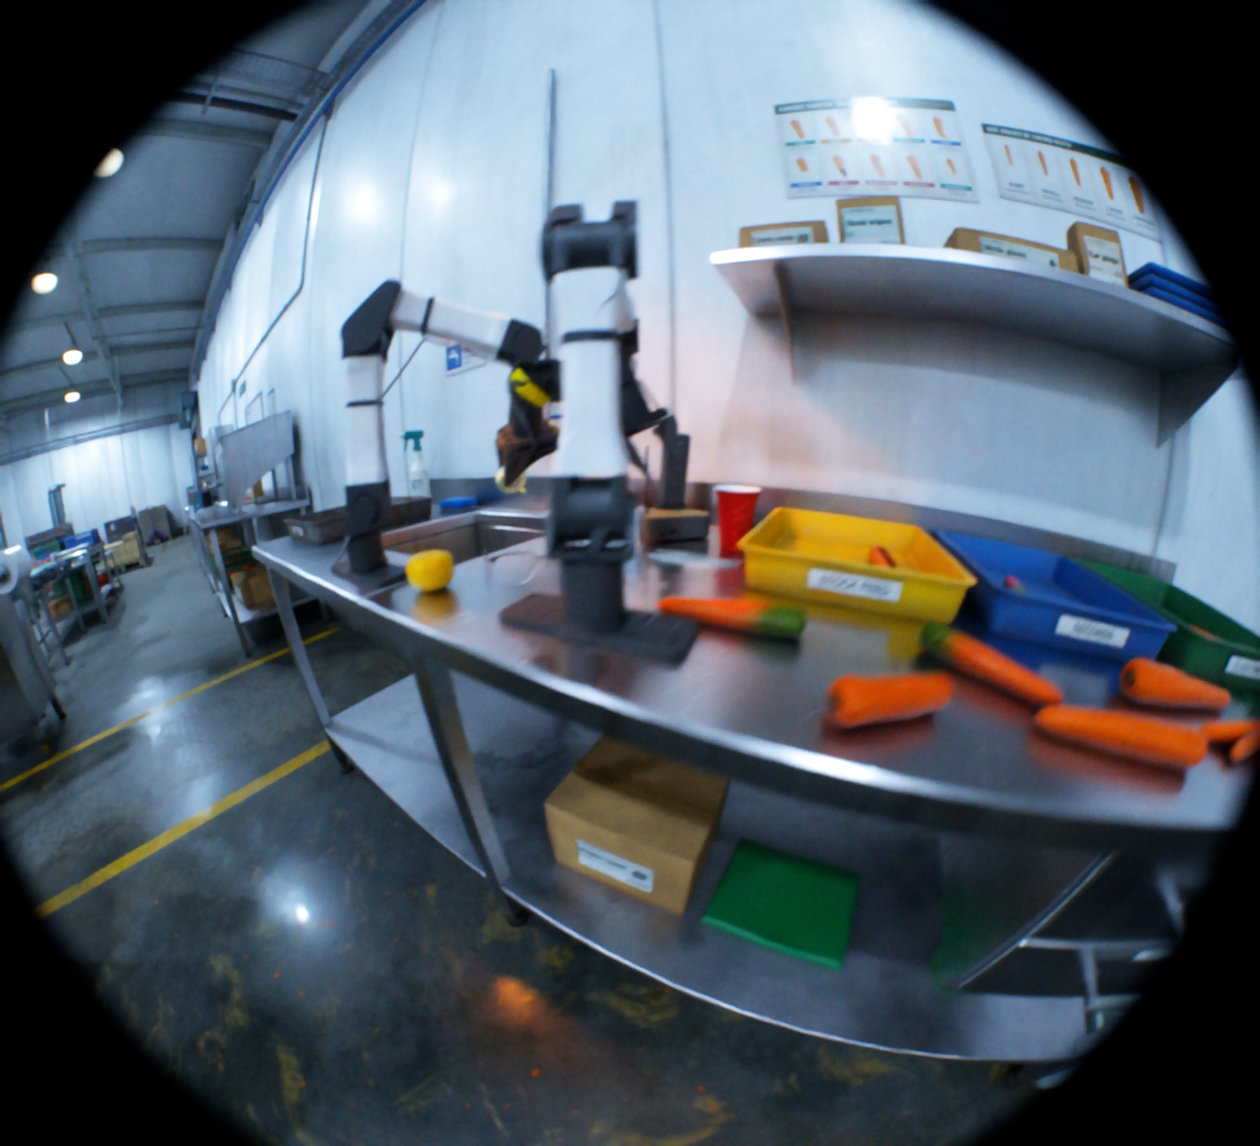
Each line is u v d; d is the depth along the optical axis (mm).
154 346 4750
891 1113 235
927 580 365
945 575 429
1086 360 364
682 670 320
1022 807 143
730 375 780
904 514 668
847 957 482
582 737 1166
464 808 593
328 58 942
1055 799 136
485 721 1227
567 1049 480
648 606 449
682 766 765
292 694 1618
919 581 370
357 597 484
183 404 5408
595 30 483
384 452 527
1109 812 108
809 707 264
